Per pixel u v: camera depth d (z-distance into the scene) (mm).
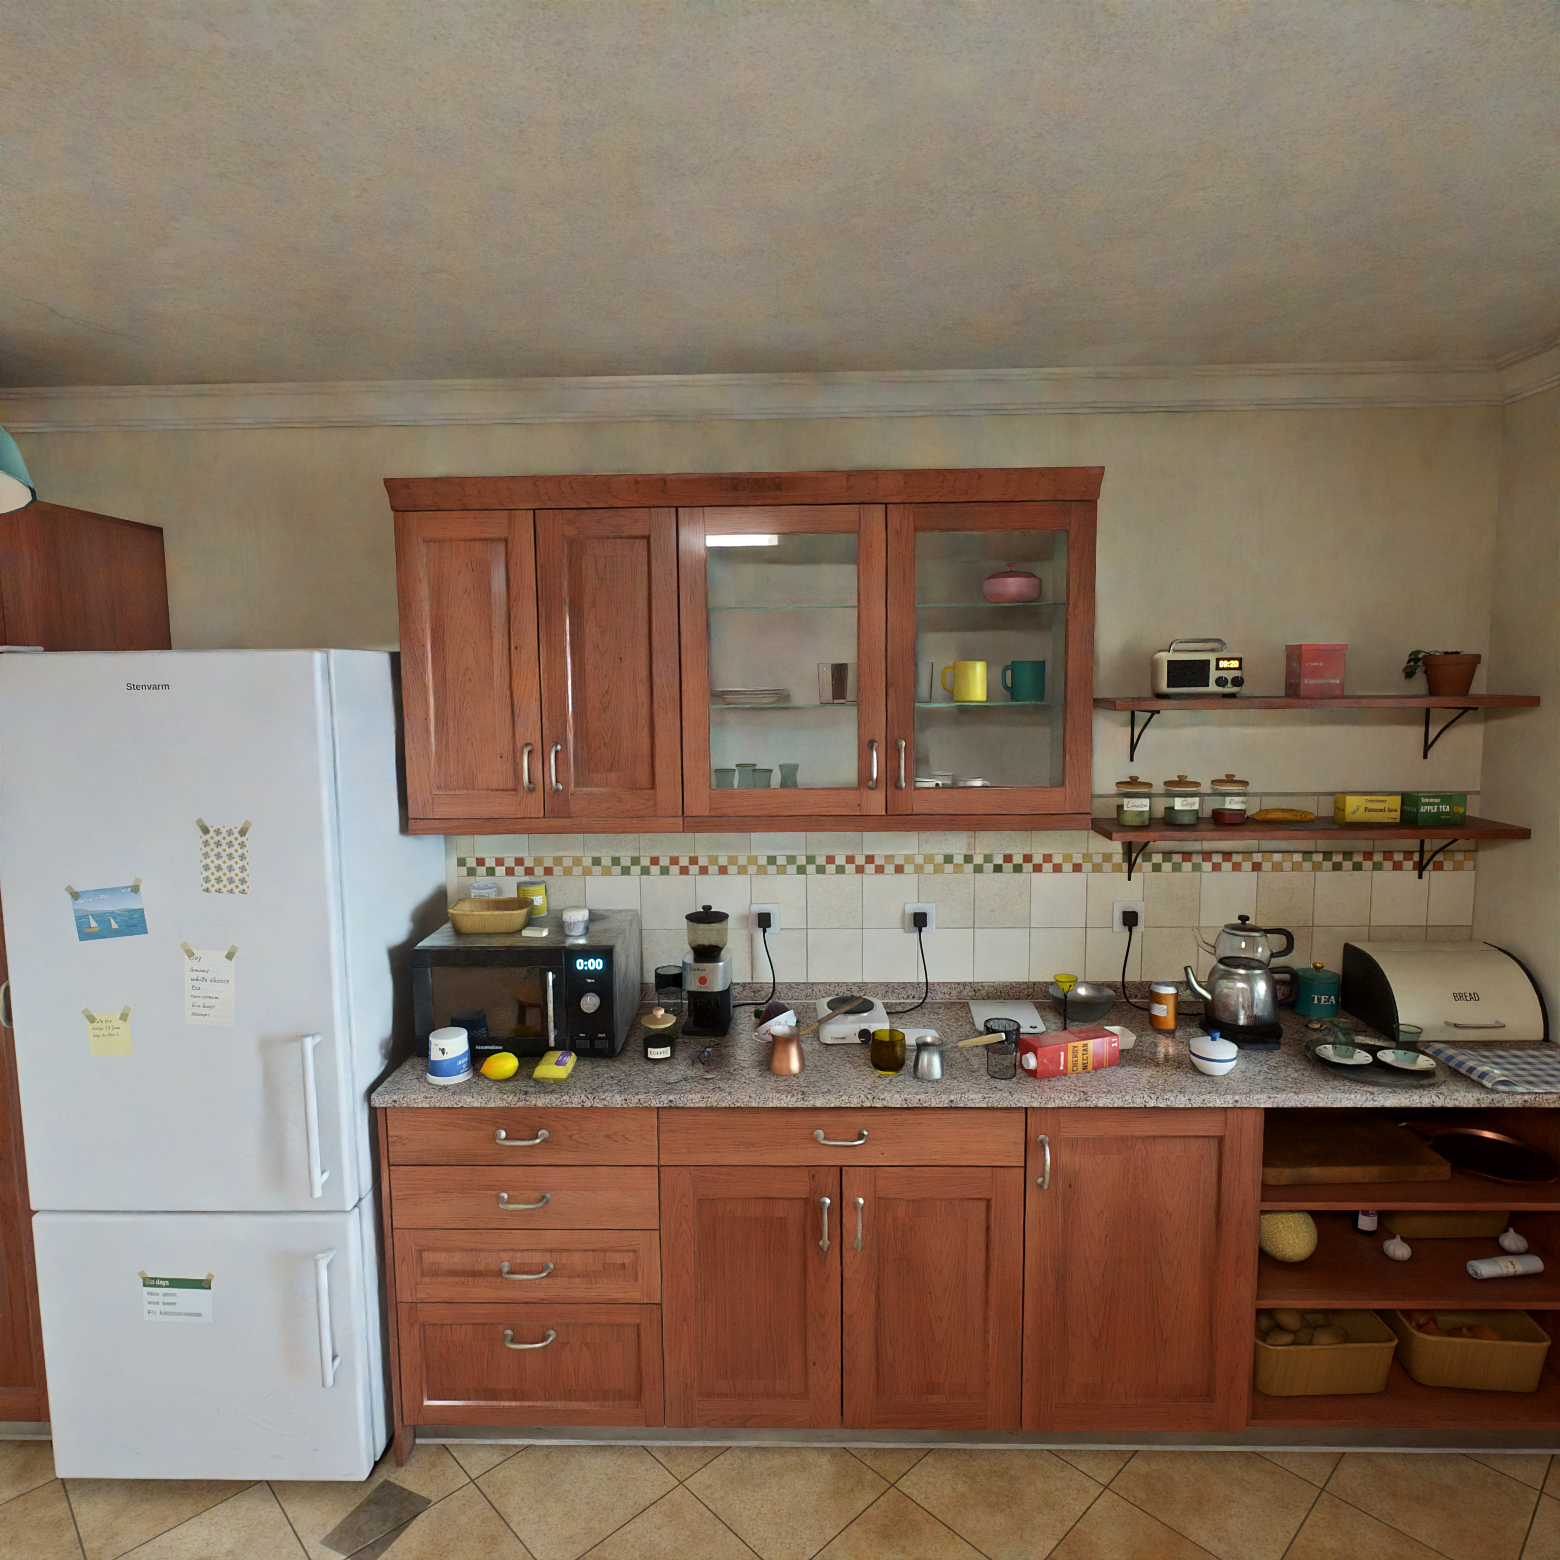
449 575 2289
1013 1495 2156
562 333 2148
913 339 2215
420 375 2442
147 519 2621
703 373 2453
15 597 2121
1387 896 2633
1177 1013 2438
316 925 2030
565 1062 2199
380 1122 2168
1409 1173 2232
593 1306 2201
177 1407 2151
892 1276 2178
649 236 1671
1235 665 2451
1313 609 2568
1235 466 2536
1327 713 2595
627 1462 2258
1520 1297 2184
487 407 2541
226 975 2045
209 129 1326
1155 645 2588
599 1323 2205
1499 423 2509
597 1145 2161
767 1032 2337
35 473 2615
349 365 2356
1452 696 2401
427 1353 2231
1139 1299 2167
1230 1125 2120
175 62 1180
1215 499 2546
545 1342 2179
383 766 2283
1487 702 2351
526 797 2338
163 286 1862
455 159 1411
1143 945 2664
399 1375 2231
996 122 1331
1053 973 2678
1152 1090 2106
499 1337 2217
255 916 2031
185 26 1114
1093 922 2661
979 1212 2161
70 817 2019
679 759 2319
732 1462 2254
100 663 1984
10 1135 2202
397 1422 2242
